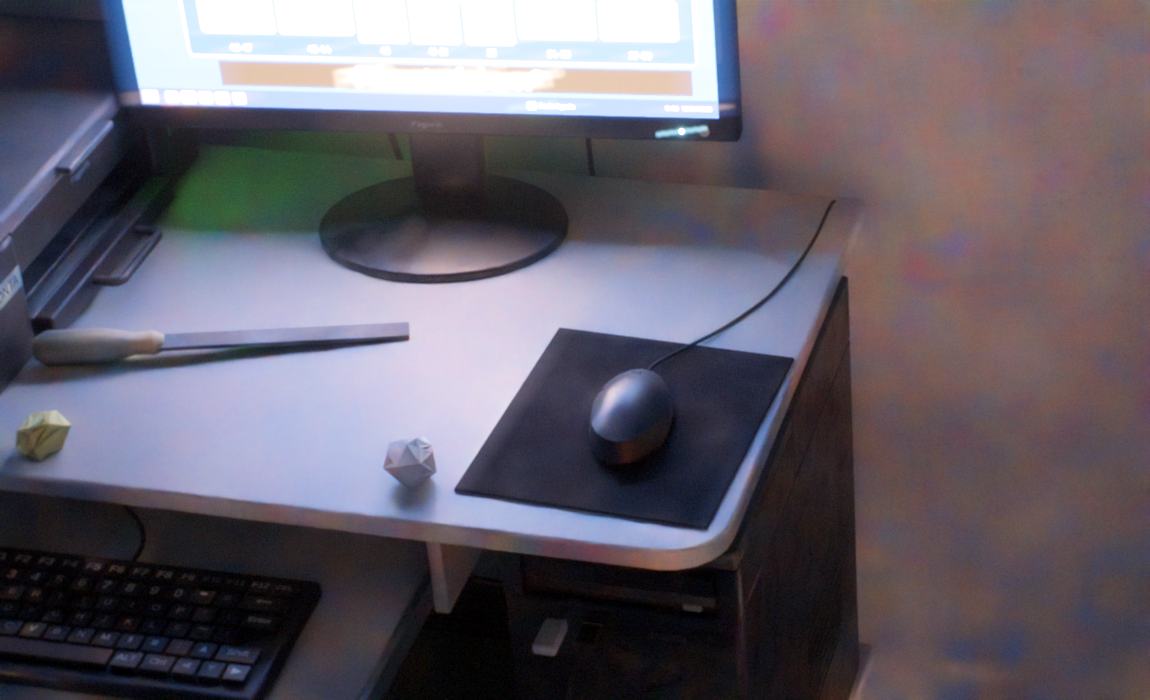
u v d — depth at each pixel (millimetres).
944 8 2227
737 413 2022
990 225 2325
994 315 2373
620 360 2092
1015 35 2222
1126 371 2366
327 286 2220
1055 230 2310
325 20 2179
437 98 2200
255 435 2047
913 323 2401
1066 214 2299
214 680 1928
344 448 2025
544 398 2056
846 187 2345
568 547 1914
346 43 2187
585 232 2263
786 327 2120
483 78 2182
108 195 2290
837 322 2227
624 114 2177
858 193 2345
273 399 2086
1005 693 2599
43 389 2121
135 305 2216
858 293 2400
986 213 2320
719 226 2256
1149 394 2372
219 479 2003
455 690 2348
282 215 2322
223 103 2239
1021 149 2277
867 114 2300
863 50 2268
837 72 2286
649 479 1960
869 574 2568
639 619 2010
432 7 2156
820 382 2184
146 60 2230
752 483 1962
